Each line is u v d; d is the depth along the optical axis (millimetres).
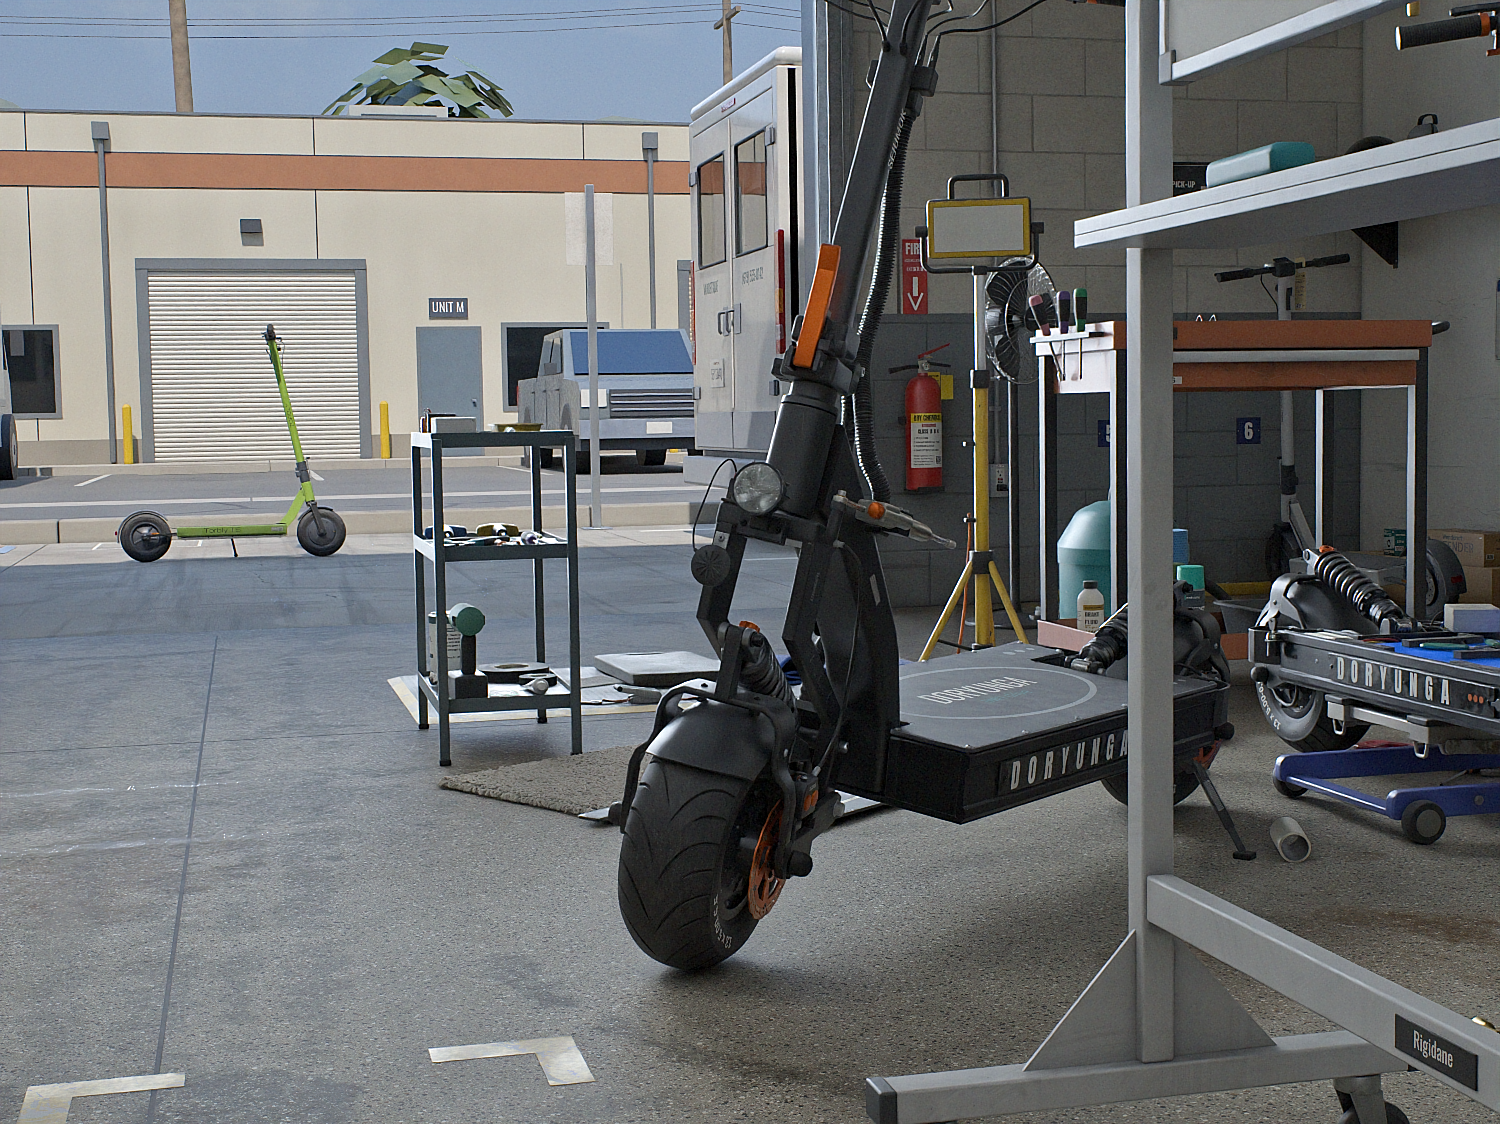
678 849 2333
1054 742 2756
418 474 4438
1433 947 2538
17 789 3812
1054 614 4771
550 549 4039
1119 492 4355
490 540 4172
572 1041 2211
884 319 7005
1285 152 1363
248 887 2974
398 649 6050
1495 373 6680
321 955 2588
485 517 12496
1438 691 3164
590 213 12302
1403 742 4084
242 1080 2100
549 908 2816
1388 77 7239
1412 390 4533
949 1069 2098
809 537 2425
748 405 10502
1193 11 1556
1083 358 4556
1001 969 2470
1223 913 1553
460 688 4057
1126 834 3243
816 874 2997
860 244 2499
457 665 4382
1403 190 1233
